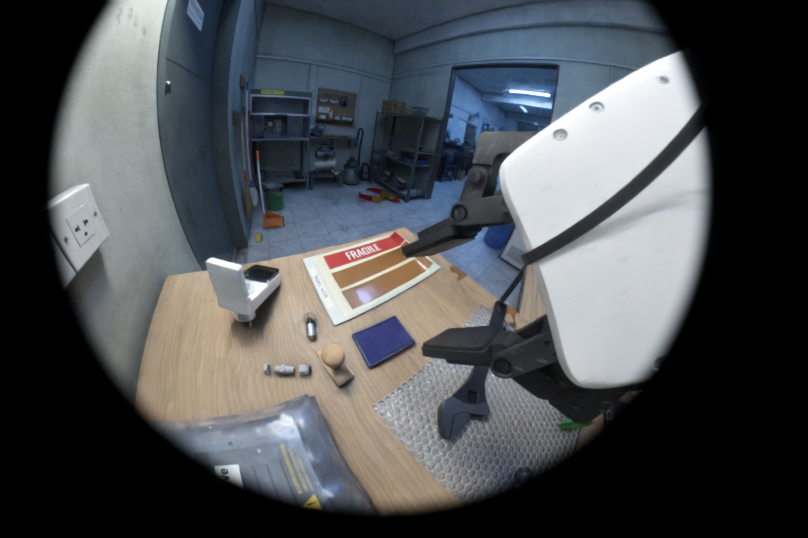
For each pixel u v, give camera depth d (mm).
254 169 2537
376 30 2592
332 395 146
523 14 1131
